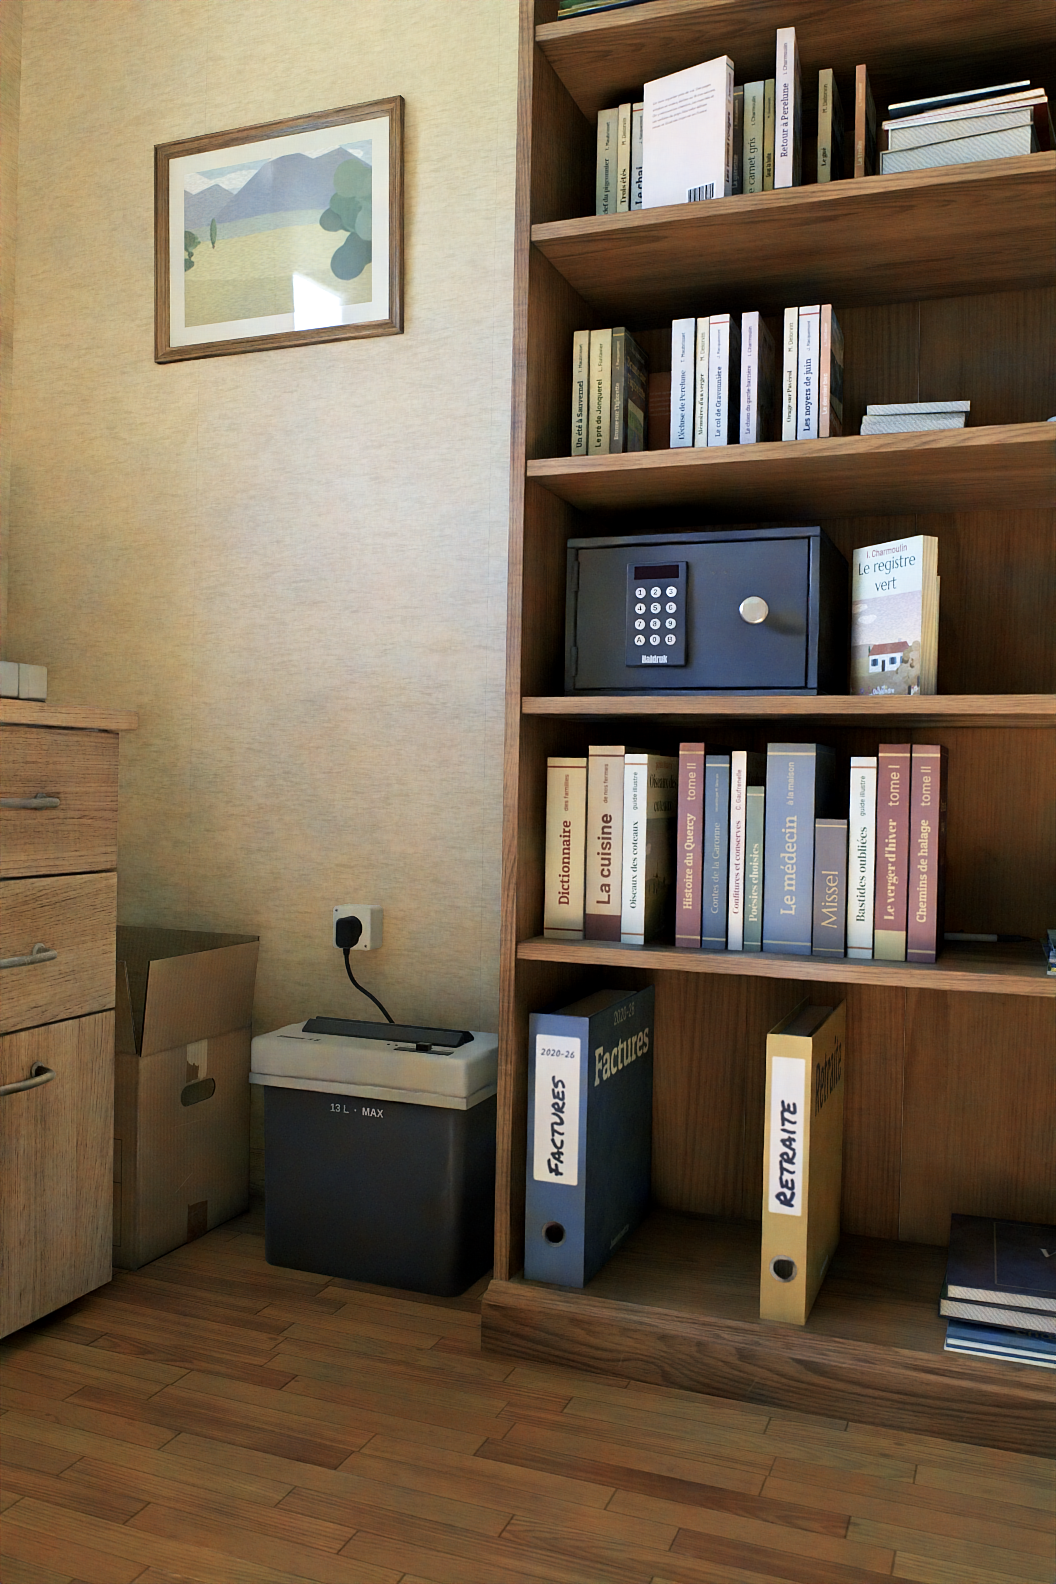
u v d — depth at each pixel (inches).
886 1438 52.15
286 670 80.72
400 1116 66.41
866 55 59.66
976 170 52.11
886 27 57.37
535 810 61.51
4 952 56.67
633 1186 66.31
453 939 76.51
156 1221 69.63
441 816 76.79
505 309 75.24
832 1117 61.90
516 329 59.39
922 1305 57.62
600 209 62.16
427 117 77.10
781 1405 54.54
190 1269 68.81
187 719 83.47
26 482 88.40
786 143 54.92
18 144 88.71
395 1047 67.46
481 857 75.84
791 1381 54.39
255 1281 67.39
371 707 78.51
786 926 57.26
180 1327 61.47
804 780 56.96
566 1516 46.17
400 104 76.49
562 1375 57.36
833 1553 44.12
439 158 76.81
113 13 85.75
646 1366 56.74
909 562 55.47
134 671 85.02
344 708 79.20
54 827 59.47
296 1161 68.76
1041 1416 50.73
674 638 59.80
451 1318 63.28
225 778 82.40
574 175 64.71
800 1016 62.67
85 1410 53.10
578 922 60.84
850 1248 64.72
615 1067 62.86
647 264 61.68
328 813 79.62
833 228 57.16
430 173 77.03
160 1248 70.01
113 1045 63.68
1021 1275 55.02
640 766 59.63
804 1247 55.27
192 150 82.17
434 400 76.94
